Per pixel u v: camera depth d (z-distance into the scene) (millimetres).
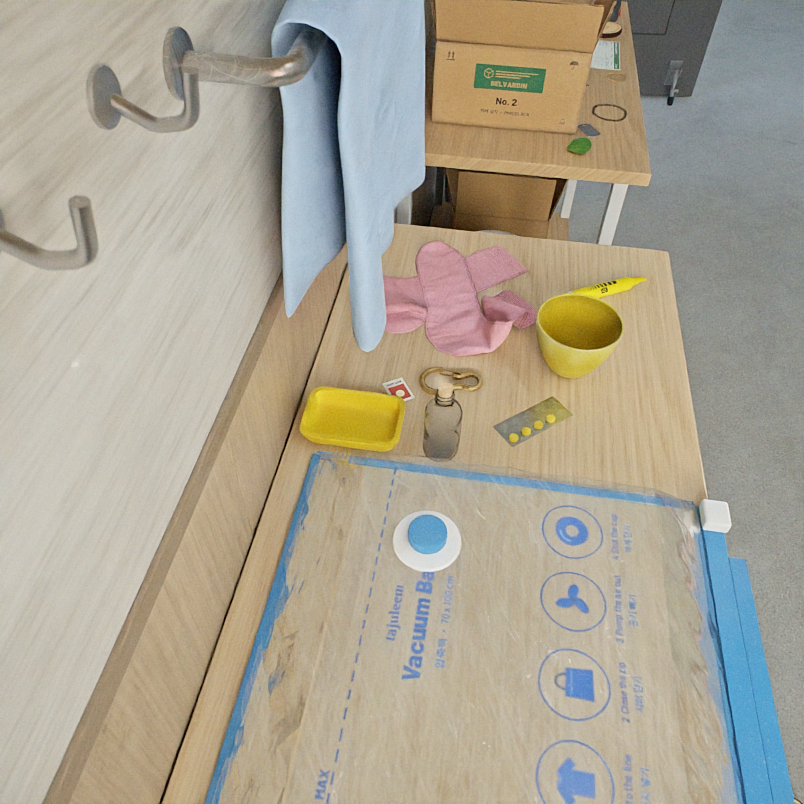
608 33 1610
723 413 1854
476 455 780
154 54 404
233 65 421
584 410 828
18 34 293
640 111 1381
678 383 861
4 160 293
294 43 440
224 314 562
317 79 539
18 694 351
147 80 399
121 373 410
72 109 334
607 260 1025
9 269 304
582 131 1319
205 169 492
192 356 509
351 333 910
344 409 818
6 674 339
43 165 318
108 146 368
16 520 331
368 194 546
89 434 384
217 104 499
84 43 338
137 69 387
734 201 2536
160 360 459
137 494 450
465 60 1242
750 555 1572
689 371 1956
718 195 2561
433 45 1575
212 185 507
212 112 492
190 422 521
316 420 805
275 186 651
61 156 330
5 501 321
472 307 943
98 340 381
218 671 616
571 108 1274
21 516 334
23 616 346
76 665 403
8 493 322
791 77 3228
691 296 2175
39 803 384
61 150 330
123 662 448
